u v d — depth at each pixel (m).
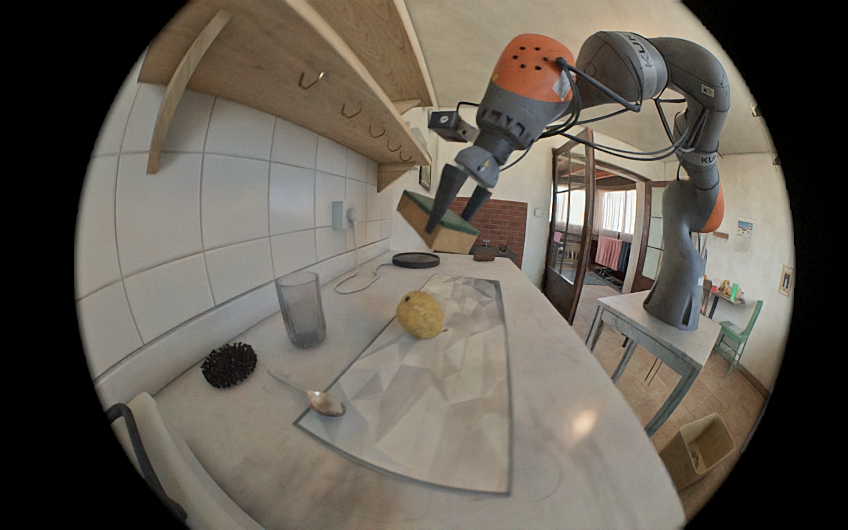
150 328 0.068
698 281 0.231
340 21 0.209
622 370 0.633
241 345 0.193
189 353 0.124
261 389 0.152
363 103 0.284
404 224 1.283
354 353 0.253
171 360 0.089
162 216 0.090
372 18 0.224
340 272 0.574
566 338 0.290
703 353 0.145
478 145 0.250
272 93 0.176
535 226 2.381
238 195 0.226
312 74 0.167
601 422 0.124
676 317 0.277
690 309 0.246
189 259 0.146
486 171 0.261
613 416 0.125
